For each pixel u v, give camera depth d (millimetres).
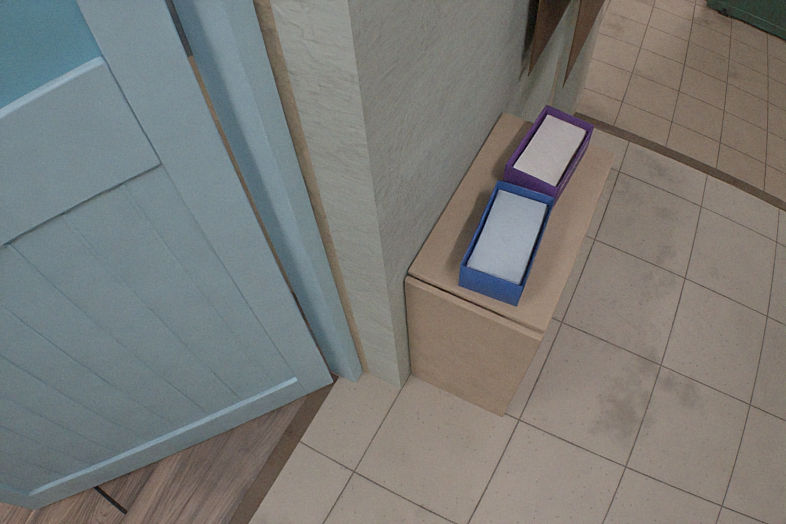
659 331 1383
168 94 522
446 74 729
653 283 1459
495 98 1037
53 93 449
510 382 1082
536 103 1507
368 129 579
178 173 613
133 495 1245
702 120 1778
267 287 890
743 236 1515
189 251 748
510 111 1216
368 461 1271
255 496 1237
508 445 1267
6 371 743
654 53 1983
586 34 1153
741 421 1226
